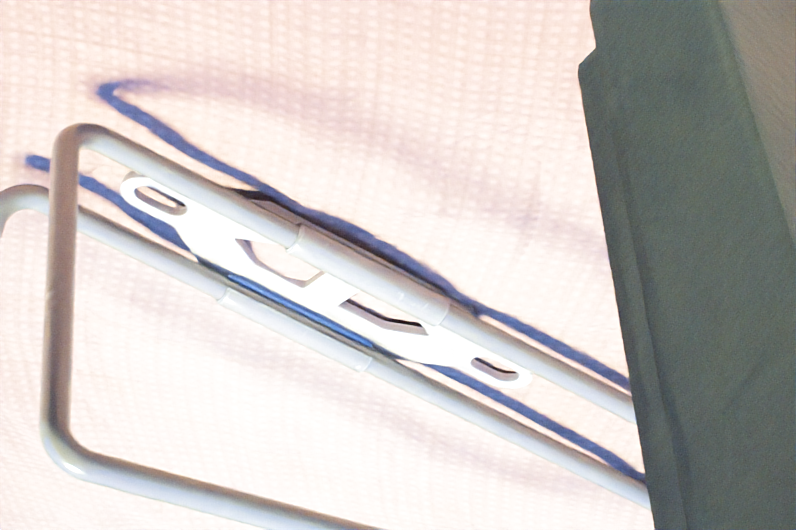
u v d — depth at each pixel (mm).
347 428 380
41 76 309
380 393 368
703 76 63
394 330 343
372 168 311
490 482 387
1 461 421
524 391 357
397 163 308
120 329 363
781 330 51
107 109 313
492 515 399
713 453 51
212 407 382
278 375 366
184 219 326
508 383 351
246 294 337
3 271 356
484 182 307
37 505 435
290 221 319
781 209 55
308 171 313
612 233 65
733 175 58
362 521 411
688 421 52
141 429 395
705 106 62
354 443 384
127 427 395
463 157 304
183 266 332
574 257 320
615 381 348
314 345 342
